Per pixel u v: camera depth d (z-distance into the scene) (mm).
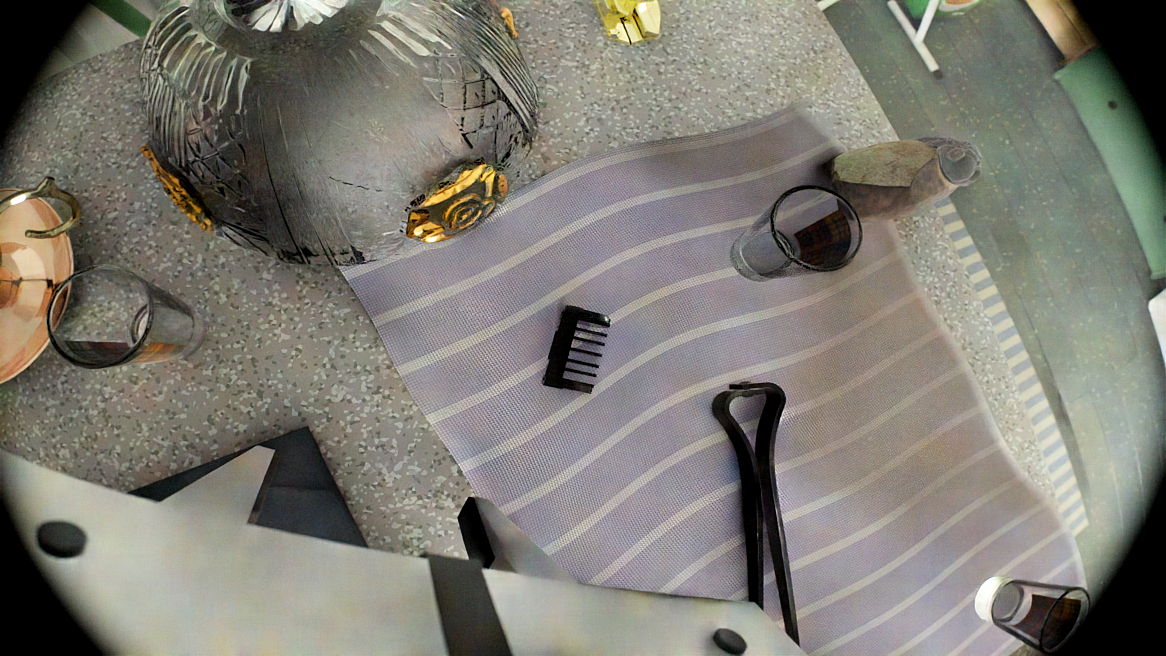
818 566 274
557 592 83
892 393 297
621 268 284
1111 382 1444
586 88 300
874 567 278
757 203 303
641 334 279
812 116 320
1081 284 1481
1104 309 1484
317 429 248
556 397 267
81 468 225
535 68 297
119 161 252
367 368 256
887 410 295
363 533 243
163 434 235
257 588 57
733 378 283
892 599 277
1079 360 1431
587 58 303
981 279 1400
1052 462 1348
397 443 252
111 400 233
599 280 281
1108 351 1460
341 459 247
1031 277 1446
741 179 304
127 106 257
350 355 256
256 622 52
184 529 60
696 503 269
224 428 240
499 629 67
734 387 276
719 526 269
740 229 299
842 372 294
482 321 267
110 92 256
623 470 266
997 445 303
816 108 323
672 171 297
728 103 313
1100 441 1401
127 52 261
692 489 270
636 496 265
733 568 266
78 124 250
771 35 328
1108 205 1568
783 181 308
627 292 282
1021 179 1504
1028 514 300
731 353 286
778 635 95
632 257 286
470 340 264
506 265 274
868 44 1490
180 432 237
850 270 305
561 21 305
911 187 248
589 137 295
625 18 307
